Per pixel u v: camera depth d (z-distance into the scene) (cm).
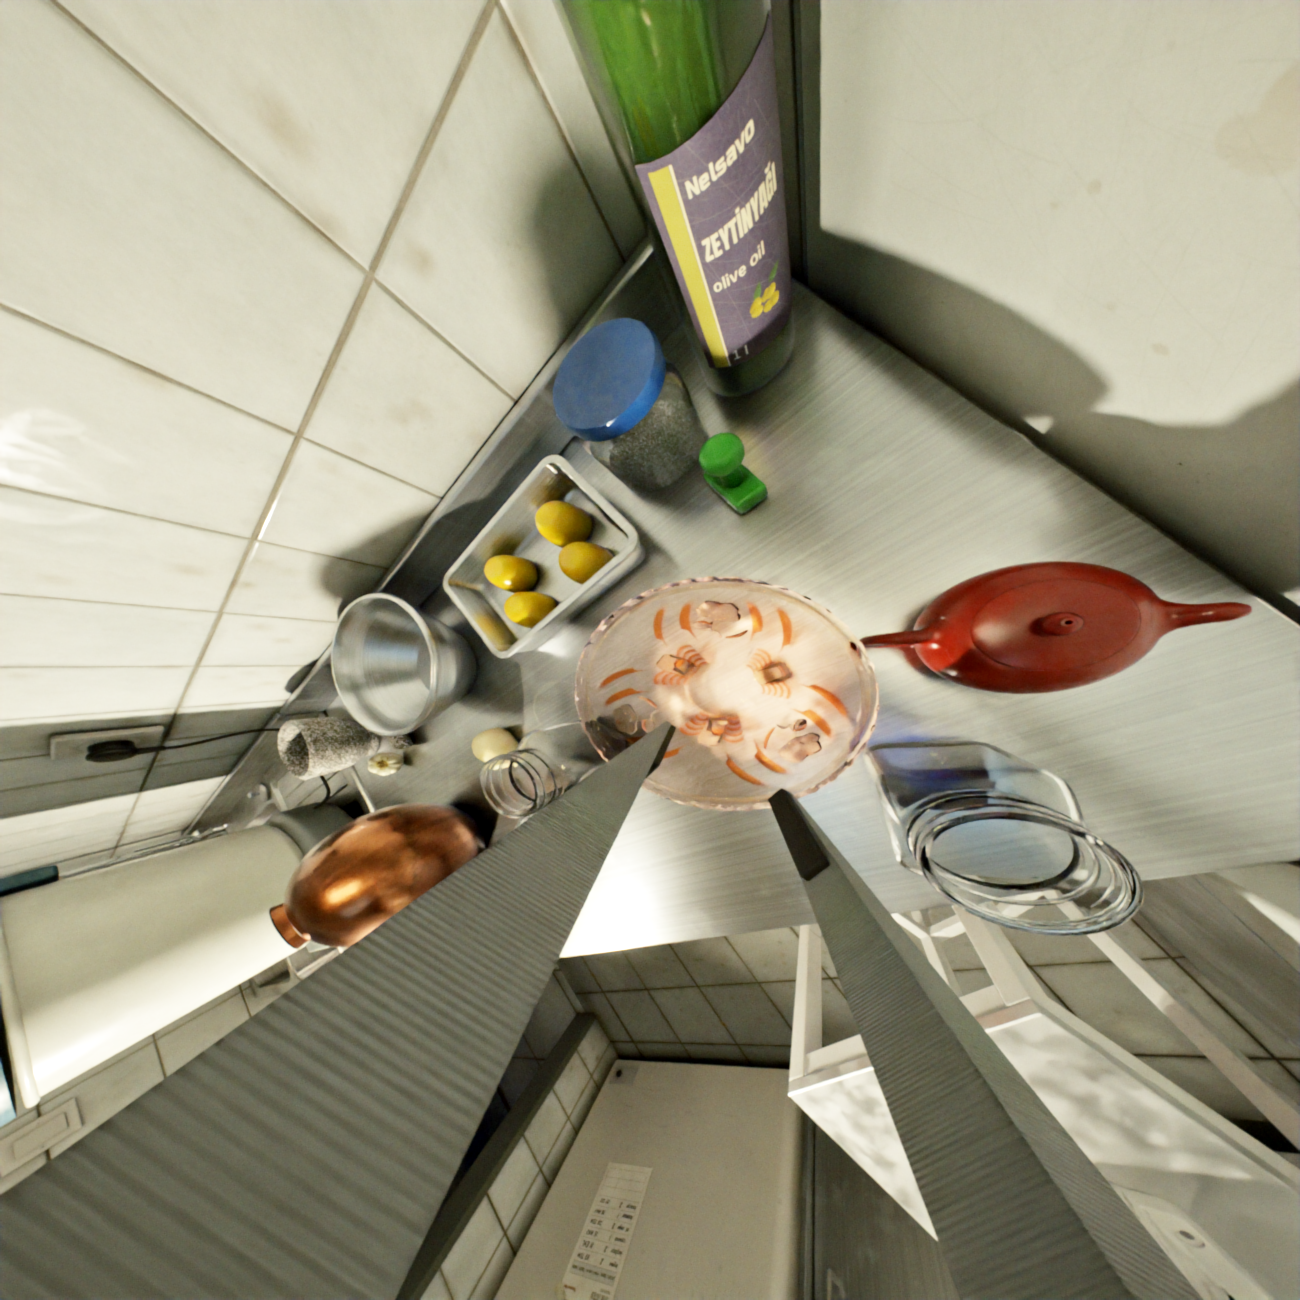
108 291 18.0
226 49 14.2
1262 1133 76.7
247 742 67.9
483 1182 110.8
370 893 34.6
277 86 15.2
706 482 28.9
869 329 24.3
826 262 23.7
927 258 18.8
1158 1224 28.4
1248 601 18.2
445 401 29.0
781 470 27.5
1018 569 18.3
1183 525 19.0
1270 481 15.1
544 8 16.1
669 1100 127.5
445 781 51.5
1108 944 57.4
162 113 14.8
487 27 16.0
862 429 24.9
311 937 34.0
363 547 38.6
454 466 34.5
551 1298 91.8
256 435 25.8
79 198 15.6
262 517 31.3
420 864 37.7
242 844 54.6
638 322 21.6
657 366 21.5
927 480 23.6
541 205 21.5
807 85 17.1
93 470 23.8
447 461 33.7
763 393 27.5
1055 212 14.0
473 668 44.5
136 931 41.7
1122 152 11.8
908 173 16.7
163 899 44.7
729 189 15.9
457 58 16.3
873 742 26.5
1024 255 15.7
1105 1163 30.2
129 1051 87.5
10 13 12.3
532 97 18.1
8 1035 33.7
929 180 16.3
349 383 25.4
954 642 19.4
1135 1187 29.5
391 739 51.9
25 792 52.8
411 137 17.6
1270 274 11.4
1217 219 11.4
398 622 46.5
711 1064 138.4
